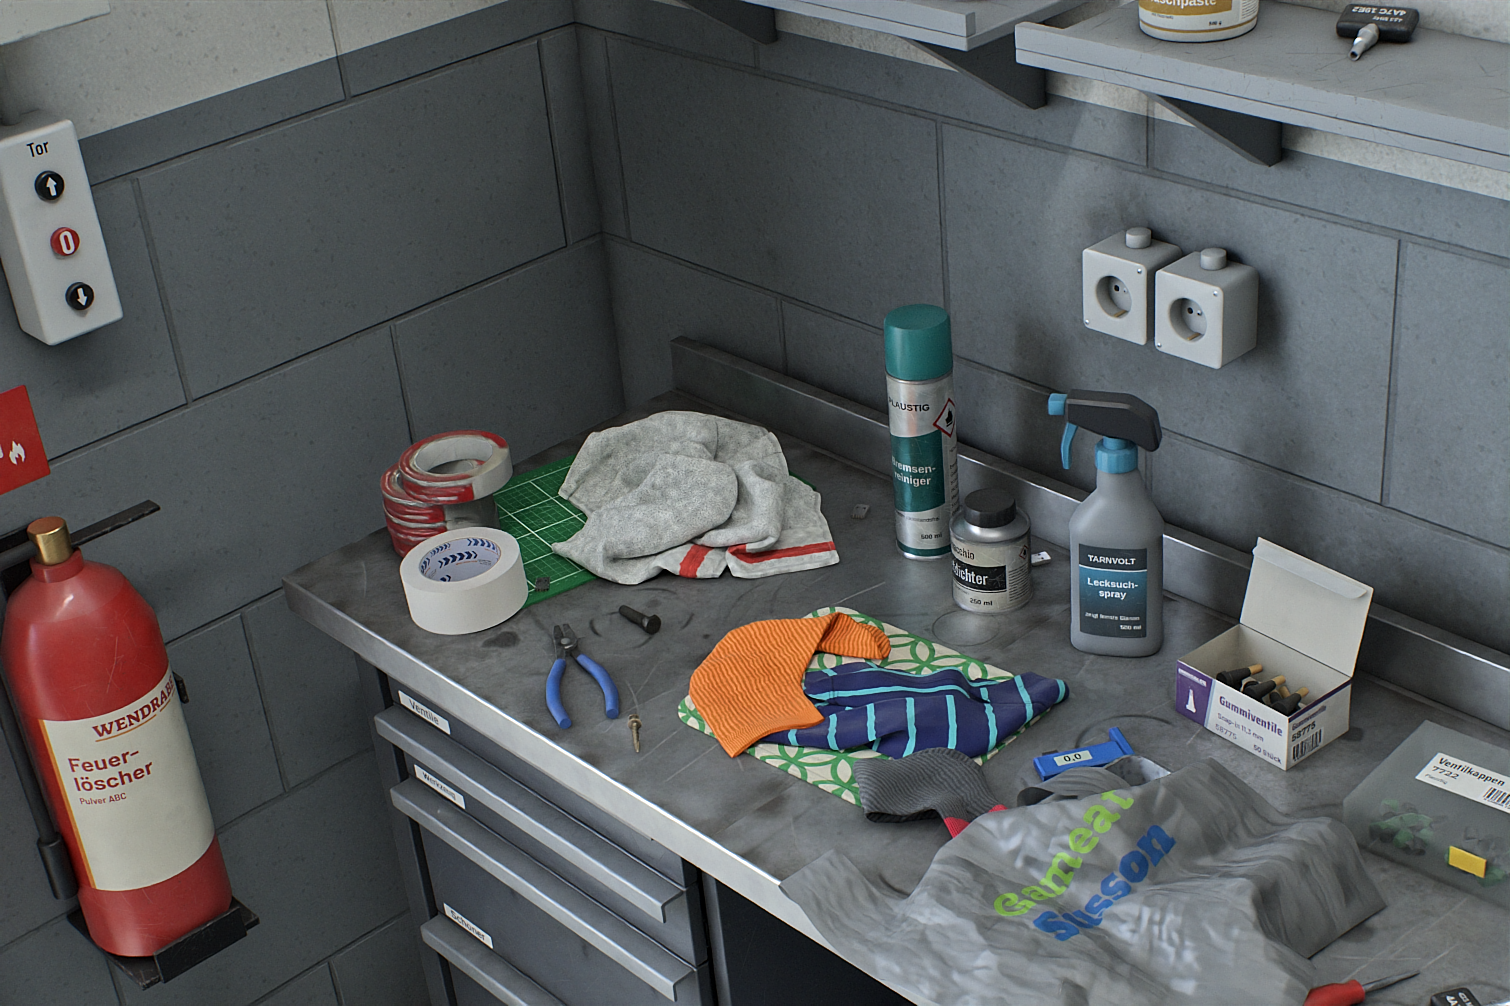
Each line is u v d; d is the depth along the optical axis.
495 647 2.000
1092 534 1.843
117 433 2.138
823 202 2.181
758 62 2.166
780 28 2.121
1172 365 1.920
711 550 2.100
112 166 2.041
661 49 2.273
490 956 2.256
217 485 2.239
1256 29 1.621
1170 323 1.832
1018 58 1.633
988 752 1.789
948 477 2.032
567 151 2.419
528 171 2.390
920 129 2.033
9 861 2.211
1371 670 1.841
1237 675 1.798
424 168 2.291
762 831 1.727
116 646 2.035
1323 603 1.763
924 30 1.694
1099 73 1.580
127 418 2.140
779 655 1.926
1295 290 1.784
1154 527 1.836
